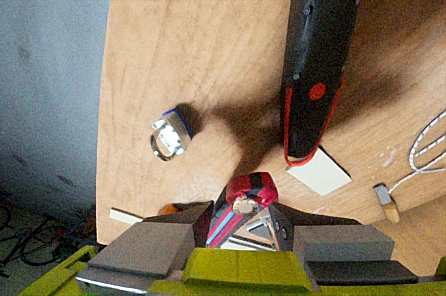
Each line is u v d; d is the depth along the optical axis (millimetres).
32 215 2194
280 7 89
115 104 139
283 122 128
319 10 70
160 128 112
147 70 118
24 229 2024
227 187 115
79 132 1057
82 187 1579
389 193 225
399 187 213
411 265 223
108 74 120
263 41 103
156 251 52
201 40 103
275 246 186
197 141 167
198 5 90
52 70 759
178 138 126
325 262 51
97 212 311
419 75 109
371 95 124
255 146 169
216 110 141
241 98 132
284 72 107
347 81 117
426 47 96
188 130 149
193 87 127
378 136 152
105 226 368
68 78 791
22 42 657
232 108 139
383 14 87
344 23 73
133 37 103
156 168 201
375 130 148
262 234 311
